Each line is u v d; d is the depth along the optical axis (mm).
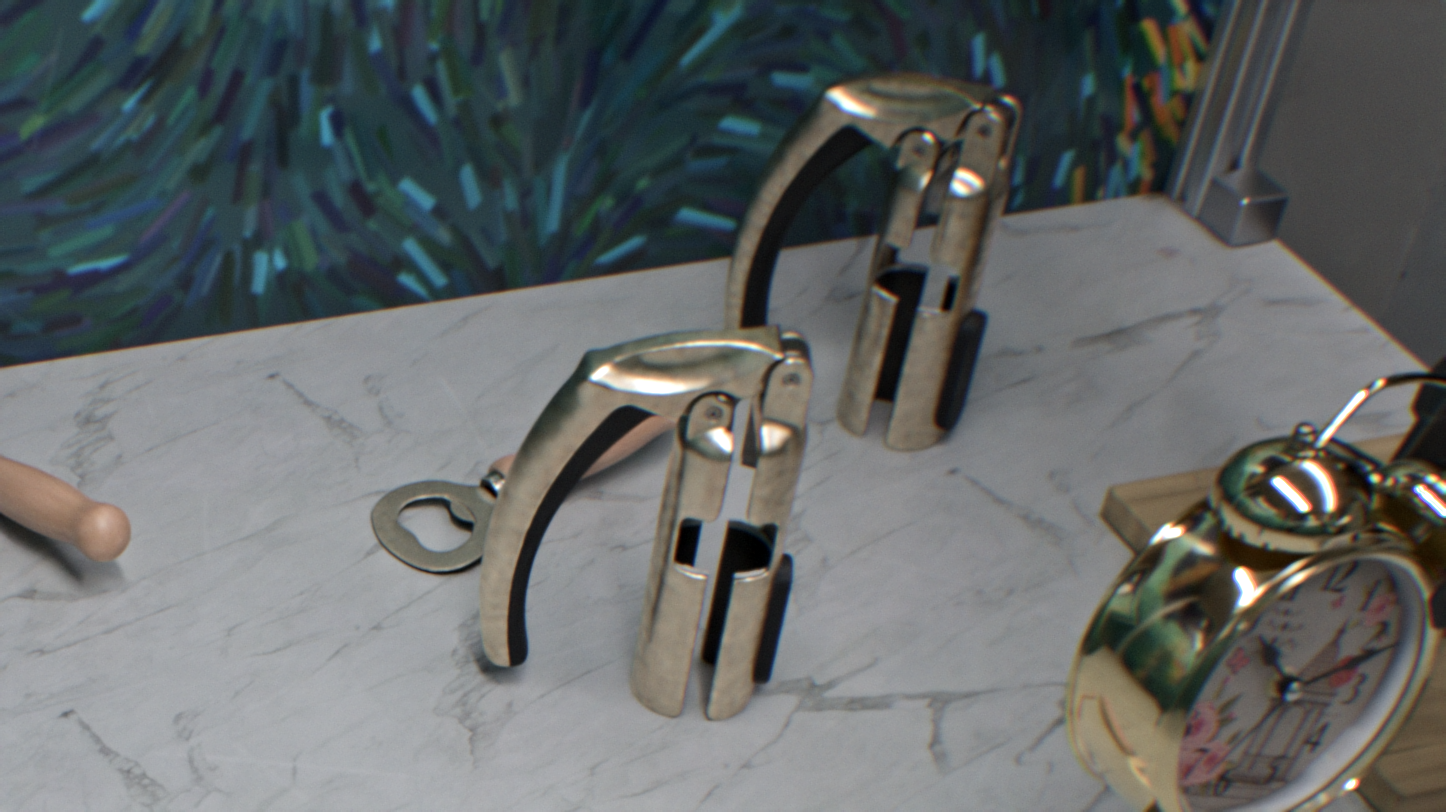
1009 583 1061
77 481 1102
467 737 983
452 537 1077
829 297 1226
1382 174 1956
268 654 1018
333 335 1192
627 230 1221
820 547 1077
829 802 959
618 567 1064
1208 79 1255
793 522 1090
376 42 1111
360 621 1034
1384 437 1116
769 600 961
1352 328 1214
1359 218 1989
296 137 1131
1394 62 1921
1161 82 1258
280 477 1107
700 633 1033
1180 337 1205
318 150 1139
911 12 1185
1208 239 1273
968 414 1154
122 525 1021
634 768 971
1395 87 1926
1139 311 1222
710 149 1203
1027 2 1201
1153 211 1293
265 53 1098
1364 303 2003
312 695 999
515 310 1211
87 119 1093
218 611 1037
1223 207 1265
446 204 1179
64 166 1105
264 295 1183
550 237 1210
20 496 1045
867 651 1026
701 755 977
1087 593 1057
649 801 958
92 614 1034
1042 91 1240
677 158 1201
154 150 1114
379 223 1175
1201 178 1274
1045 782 970
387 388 1160
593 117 1171
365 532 1079
